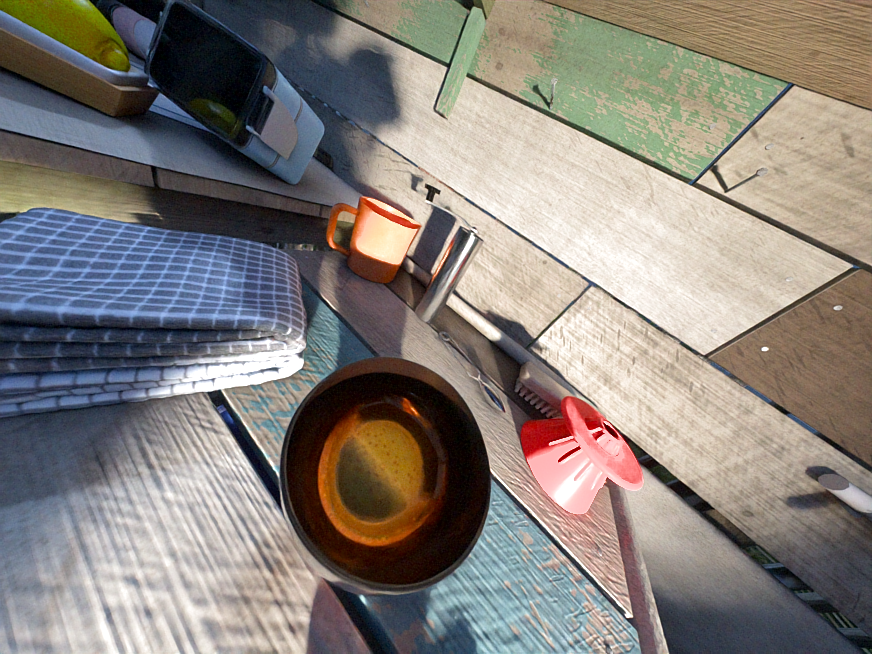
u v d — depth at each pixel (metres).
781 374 0.310
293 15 0.570
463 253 0.332
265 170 0.361
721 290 0.318
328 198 0.420
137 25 0.447
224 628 0.106
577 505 0.252
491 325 0.474
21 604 0.089
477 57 0.393
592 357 0.426
